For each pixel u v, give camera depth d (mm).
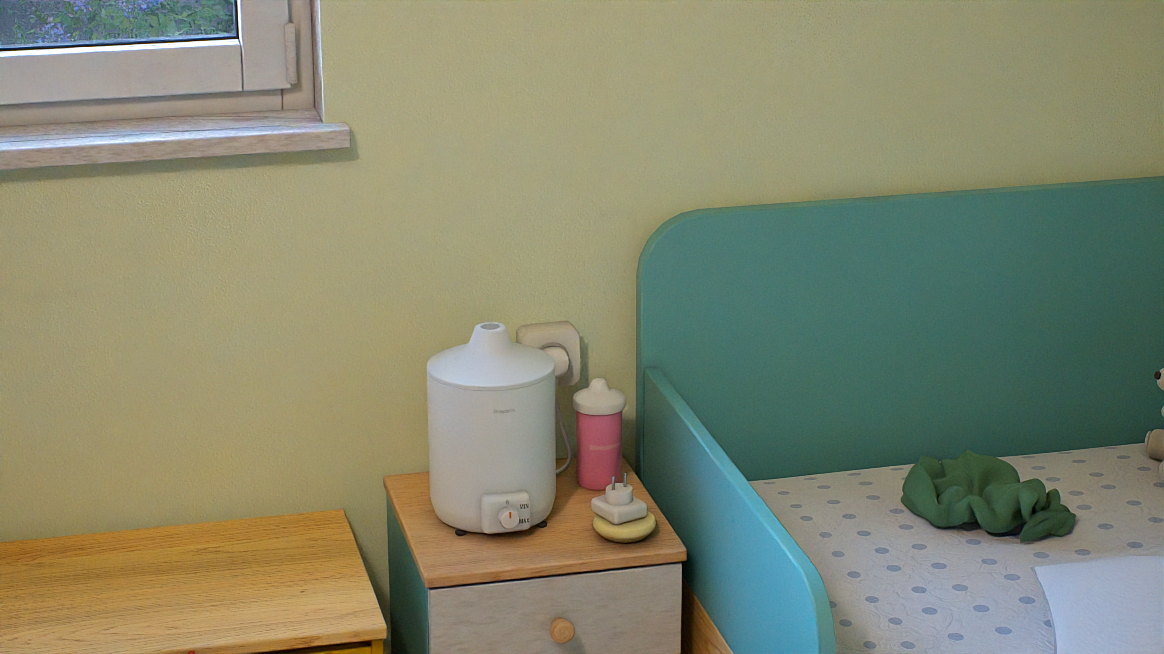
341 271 3224
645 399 3330
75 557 3153
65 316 3152
